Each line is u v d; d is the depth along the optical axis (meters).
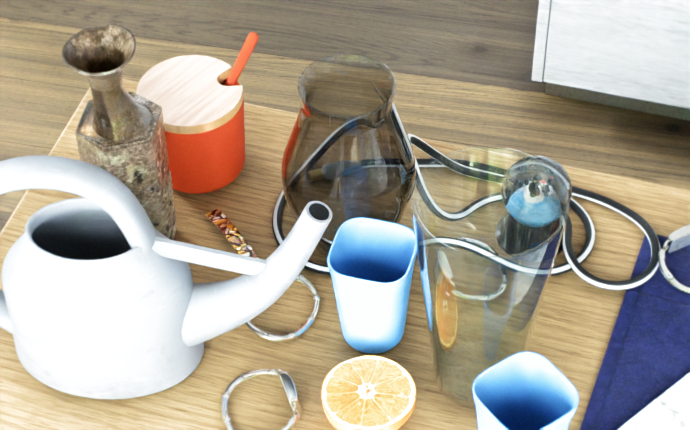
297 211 1.359
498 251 1.323
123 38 1.193
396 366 1.200
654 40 2.571
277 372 1.217
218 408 1.215
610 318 1.270
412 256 1.186
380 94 2.796
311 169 1.394
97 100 1.205
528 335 1.260
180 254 1.154
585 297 1.286
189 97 1.324
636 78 2.639
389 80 2.822
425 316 1.275
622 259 1.314
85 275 1.138
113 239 1.231
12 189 1.112
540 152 2.688
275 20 2.943
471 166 1.385
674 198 1.362
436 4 2.968
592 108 2.762
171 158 1.338
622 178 1.380
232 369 1.241
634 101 2.742
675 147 2.691
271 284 1.153
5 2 2.994
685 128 2.723
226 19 2.948
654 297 1.280
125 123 1.214
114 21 2.949
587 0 2.554
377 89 2.806
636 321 1.263
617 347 1.245
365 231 1.223
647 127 2.726
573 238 1.332
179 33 2.922
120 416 1.211
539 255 1.311
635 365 1.232
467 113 2.758
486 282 1.299
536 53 2.665
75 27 2.939
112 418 1.210
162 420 1.208
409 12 2.953
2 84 2.831
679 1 2.501
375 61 2.858
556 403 1.126
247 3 2.980
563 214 1.329
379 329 1.217
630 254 1.318
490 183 1.378
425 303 1.285
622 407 1.205
